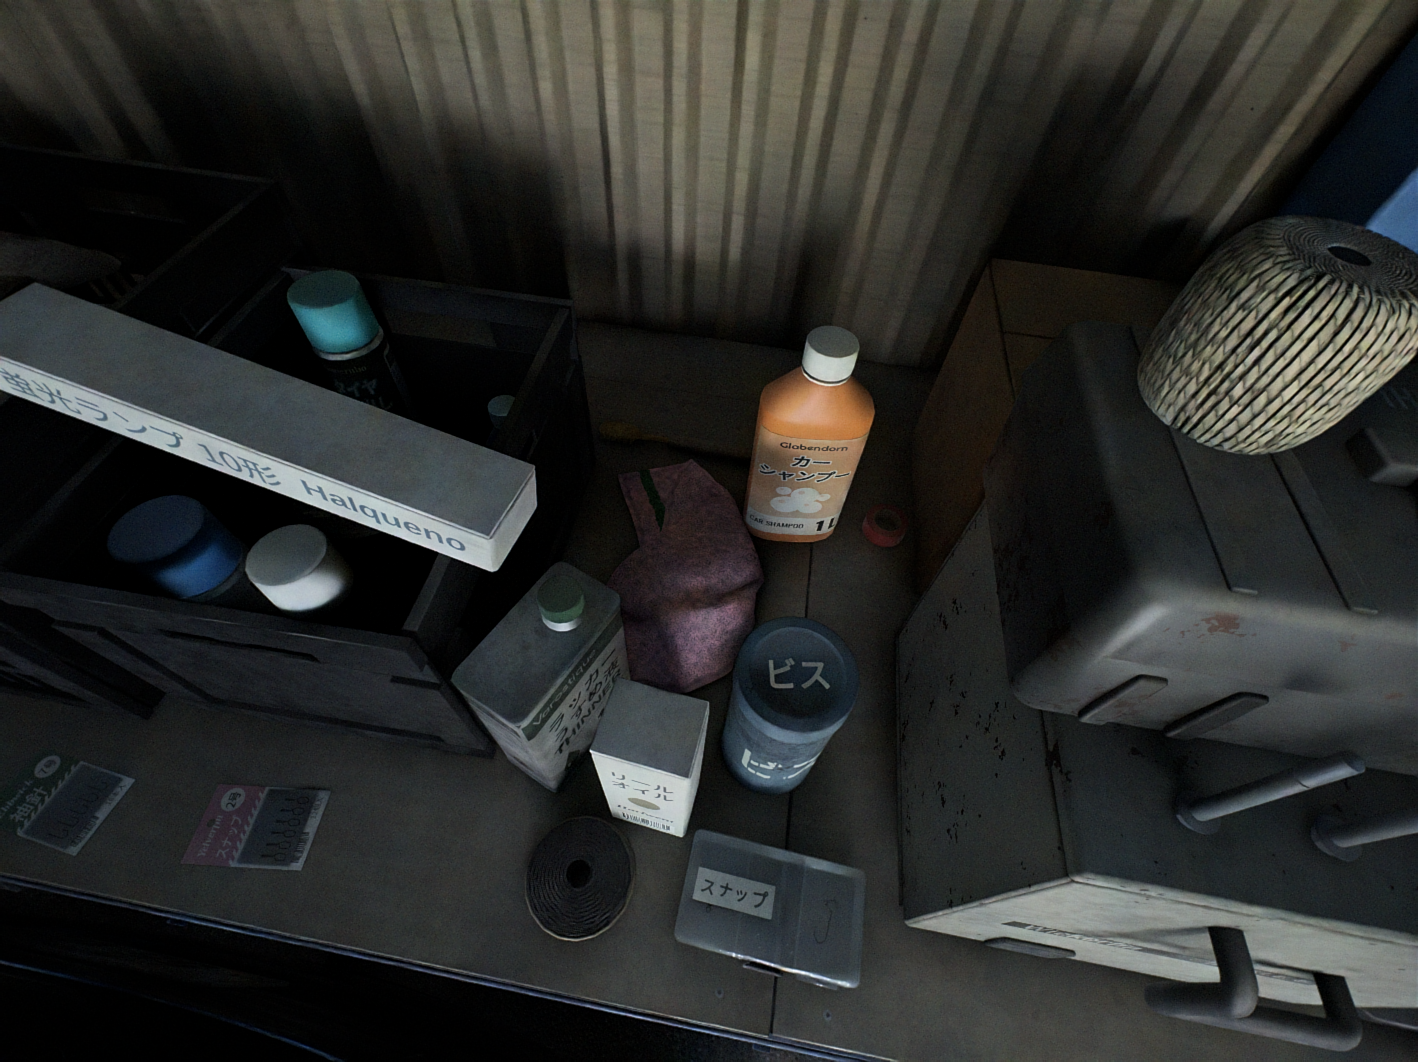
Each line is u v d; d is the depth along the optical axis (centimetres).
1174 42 58.0
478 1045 77.5
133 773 53.1
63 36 74.3
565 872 48.0
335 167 81.0
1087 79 62.3
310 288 55.1
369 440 39.6
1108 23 58.7
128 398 37.9
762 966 44.9
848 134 69.7
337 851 50.3
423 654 39.0
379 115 75.4
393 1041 71.7
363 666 41.7
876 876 51.1
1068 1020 46.1
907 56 61.8
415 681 42.2
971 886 37.1
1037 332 54.2
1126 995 47.1
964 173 70.8
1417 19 55.1
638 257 85.4
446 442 40.6
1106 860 27.4
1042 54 61.3
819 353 50.9
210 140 82.8
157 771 53.3
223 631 38.6
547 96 70.1
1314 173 62.6
